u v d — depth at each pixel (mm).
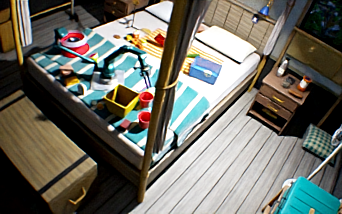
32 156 1669
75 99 2011
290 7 2694
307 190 1853
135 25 2965
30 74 2253
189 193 2337
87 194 1934
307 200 1791
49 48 2308
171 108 1502
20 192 1847
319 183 2828
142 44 2651
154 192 2250
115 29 2811
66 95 2030
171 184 2351
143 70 1885
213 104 2580
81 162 1768
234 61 2977
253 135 3054
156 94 1321
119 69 2379
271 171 2756
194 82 2541
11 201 1759
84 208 1959
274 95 2890
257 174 2683
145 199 2180
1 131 1702
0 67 2662
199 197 2336
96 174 1893
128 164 1985
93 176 1868
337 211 1782
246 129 3088
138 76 2383
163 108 1462
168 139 2037
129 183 2240
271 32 3032
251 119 3228
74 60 2298
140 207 2117
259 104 3329
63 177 1648
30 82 2266
